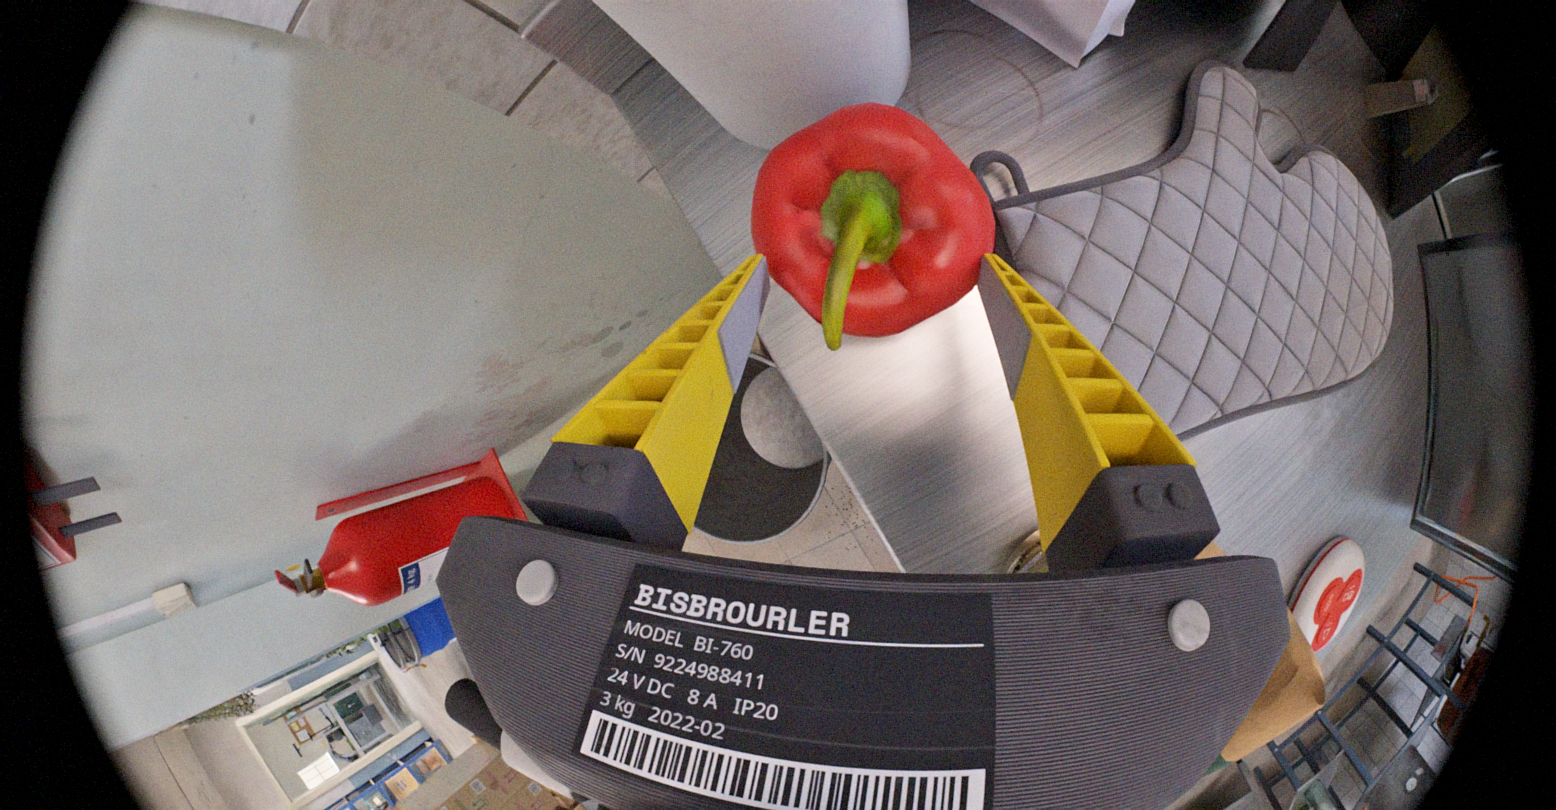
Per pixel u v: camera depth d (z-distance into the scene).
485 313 0.370
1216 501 0.140
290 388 0.220
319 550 0.499
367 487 0.476
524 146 0.230
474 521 0.052
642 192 0.362
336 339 0.234
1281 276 0.098
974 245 0.115
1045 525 0.069
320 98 0.094
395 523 0.482
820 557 1.122
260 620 0.343
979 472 0.179
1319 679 0.057
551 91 0.198
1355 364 0.081
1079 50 0.128
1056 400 0.068
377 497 0.518
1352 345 0.080
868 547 1.079
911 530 0.191
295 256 0.150
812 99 0.141
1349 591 0.081
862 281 0.130
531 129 0.221
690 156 0.203
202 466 0.152
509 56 0.157
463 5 0.111
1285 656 0.081
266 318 0.156
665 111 0.205
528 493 0.061
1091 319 0.134
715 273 0.639
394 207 0.192
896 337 0.184
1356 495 0.094
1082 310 0.135
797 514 0.739
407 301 0.273
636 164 0.313
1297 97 0.082
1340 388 0.092
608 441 0.082
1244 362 0.111
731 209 0.200
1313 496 0.112
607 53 0.182
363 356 0.278
